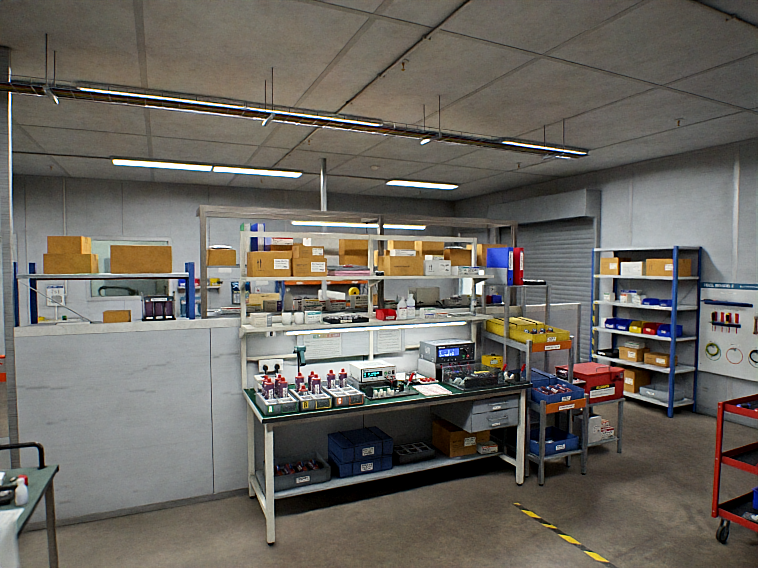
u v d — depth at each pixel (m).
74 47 2.832
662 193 5.764
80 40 2.743
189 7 2.411
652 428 4.893
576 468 3.944
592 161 6.050
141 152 5.581
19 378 2.896
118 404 3.133
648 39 2.732
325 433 3.743
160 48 2.875
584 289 6.830
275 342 3.552
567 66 3.142
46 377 2.956
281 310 3.794
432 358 3.745
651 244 5.914
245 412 3.481
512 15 2.497
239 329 3.376
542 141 5.092
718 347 5.143
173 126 4.537
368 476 3.367
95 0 2.321
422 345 3.889
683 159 5.511
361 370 3.363
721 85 3.406
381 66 3.172
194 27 2.622
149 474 3.228
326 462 3.362
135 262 3.364
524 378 3.612
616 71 3.207
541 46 2.855
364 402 3.063
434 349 3.719
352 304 4.064
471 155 5.780
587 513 3.215
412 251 3.715
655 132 4.679
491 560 2.706
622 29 2.622
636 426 4.961
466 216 9.529
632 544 2.838
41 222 6.979
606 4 2.367
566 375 4.109
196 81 3.415
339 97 3.771
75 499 3.046
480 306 4.433
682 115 4.126
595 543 2.858
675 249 5.152
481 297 4.465
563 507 3.302
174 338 3.262
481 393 3.390
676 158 5.589
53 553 2.093
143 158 5.869
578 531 2.994
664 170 5.732
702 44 2.772
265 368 3.466
